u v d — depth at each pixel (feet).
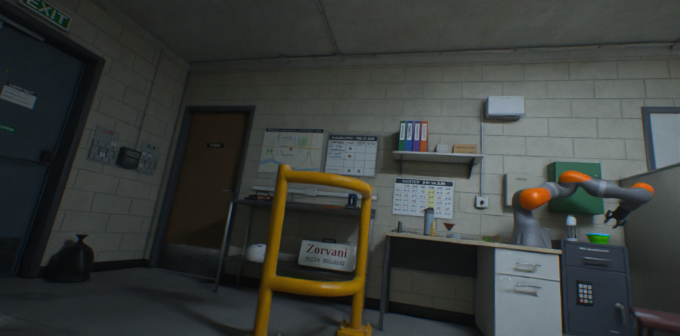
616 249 6.595
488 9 7.770
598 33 8.168
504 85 9.358
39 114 8.137
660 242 6.570
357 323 6.356
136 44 10.240
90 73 8.993
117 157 9.826
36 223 8.057
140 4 9.106
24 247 7.930
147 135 10.883
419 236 7.028
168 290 8.157
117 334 5.023
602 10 7.401
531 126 8.876
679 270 6.050
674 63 8.362
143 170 10.735
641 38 8.170
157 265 11.077
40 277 7.940
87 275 8.152
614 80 8.634
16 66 7.599
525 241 6.583
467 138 9.244
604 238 6.896
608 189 6.679
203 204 11.230
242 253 9.917
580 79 8.860
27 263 7.796
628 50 8.625
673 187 6.331
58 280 7.671
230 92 11.881
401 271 8.780
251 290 9.312
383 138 9.896
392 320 7.759
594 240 7.011
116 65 9.606
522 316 6.205
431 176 9.232
